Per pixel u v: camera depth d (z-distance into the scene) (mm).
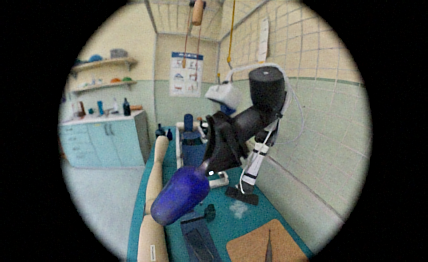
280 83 128
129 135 1066
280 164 583
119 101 1212
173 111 1602
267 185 689
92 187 777
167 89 1431
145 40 1003
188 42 1229
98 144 925
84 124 761
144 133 1397
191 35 1125
